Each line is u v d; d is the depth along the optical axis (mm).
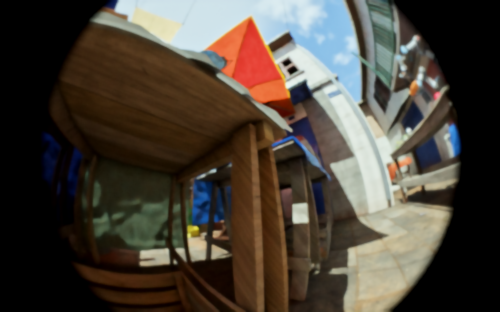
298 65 2673
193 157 517
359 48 2284
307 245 364
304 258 333
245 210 221
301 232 409
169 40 944
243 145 287
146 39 84
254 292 132
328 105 1926
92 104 115
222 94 224
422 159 1224
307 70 2428
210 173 806
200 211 935
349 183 1416
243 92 246
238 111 277
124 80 123
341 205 1408
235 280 169
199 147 432
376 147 1145
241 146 291
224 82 212
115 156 417
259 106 296
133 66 109
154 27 637
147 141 345
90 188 252
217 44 931
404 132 2155
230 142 382
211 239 730
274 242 250
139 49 88
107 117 182
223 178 965
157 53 110
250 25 771
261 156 343
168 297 139
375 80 2915
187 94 209
